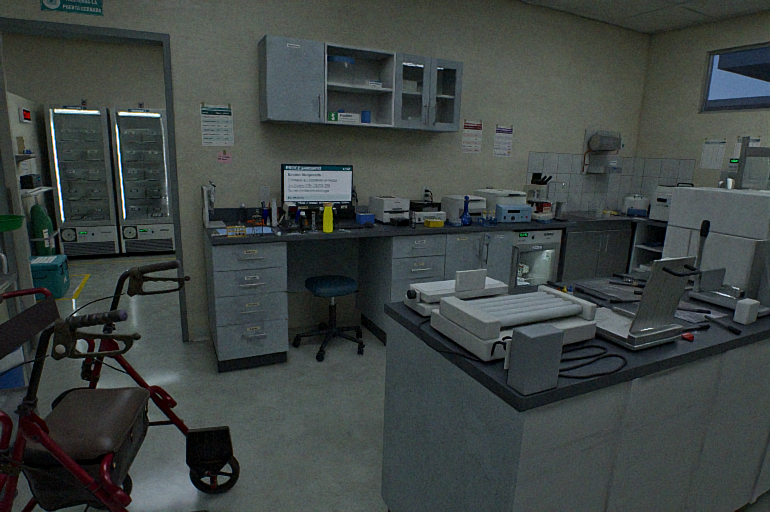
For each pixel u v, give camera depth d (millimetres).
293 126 3374
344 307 3899
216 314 2767
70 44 5713
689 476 1445
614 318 1440
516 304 1291
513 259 3740
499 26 3942
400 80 3361
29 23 2555
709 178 4362
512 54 4065
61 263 4293
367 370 3033
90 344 1593
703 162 4399
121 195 5709
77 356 1094
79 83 5854
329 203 2927
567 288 1809
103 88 5985
